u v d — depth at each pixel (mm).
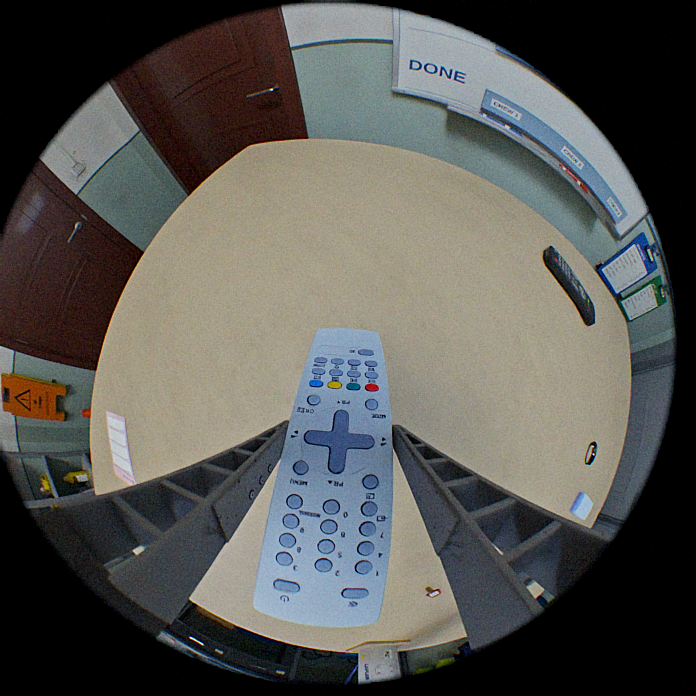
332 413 99
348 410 100
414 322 202
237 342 214
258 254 241
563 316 179
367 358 127
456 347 191
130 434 198
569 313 178
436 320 200
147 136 299
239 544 151
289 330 212
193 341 221
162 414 201
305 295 220
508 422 162
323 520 59
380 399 104
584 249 224
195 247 264
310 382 113
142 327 239
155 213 865
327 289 219
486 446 160
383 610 92
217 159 656
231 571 133
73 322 519
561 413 146
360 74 155
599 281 175
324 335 145
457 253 218
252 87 237
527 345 180
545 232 222
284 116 399
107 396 219
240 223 263
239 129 464
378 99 234
